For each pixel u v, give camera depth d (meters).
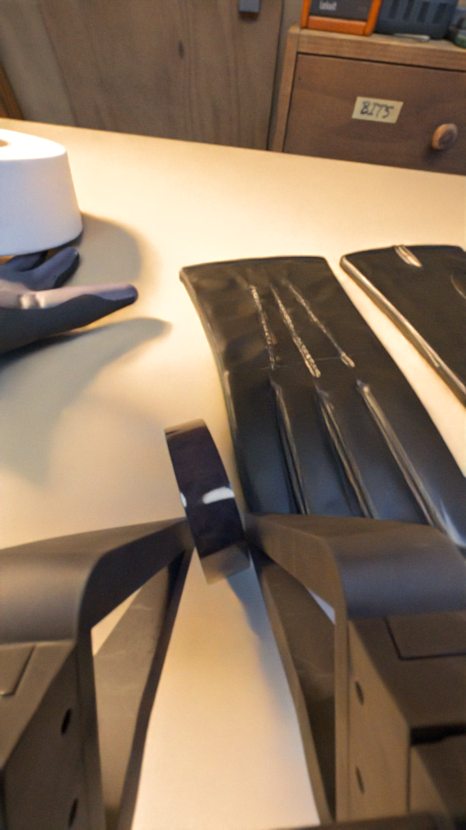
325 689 0.056
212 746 0.092
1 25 0.643
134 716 0.053
